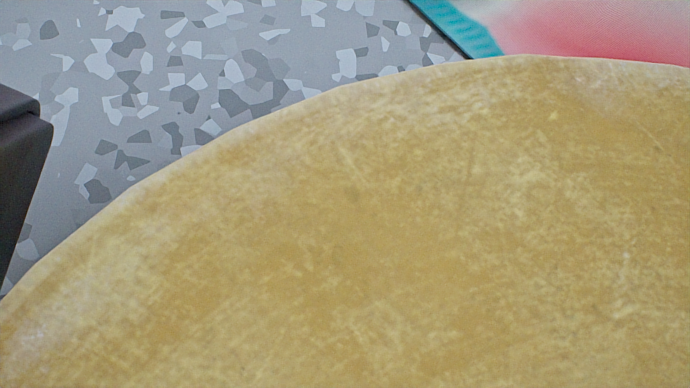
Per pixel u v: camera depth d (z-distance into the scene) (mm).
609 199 86
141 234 80
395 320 78
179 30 122
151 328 76
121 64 119
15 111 76
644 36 129
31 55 118
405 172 85
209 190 83
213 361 75
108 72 118
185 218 81
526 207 85
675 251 84
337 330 77
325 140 86
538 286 81
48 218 109
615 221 85
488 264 82
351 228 82
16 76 116
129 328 76
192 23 123
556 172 87
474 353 78
